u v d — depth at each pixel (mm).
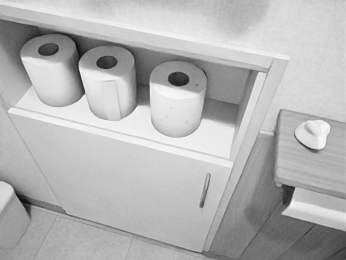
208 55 414
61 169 802
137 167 682
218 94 676
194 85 553
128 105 627
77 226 1118
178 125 585
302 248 811
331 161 403
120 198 843
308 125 392
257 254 930
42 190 1027
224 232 871
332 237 721
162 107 557
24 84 672
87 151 689
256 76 432
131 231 1034
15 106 660
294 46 381
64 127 636
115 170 723
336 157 407
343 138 428
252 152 558
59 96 634
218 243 949
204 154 604
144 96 689
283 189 490
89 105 638
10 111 653
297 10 346
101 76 559
